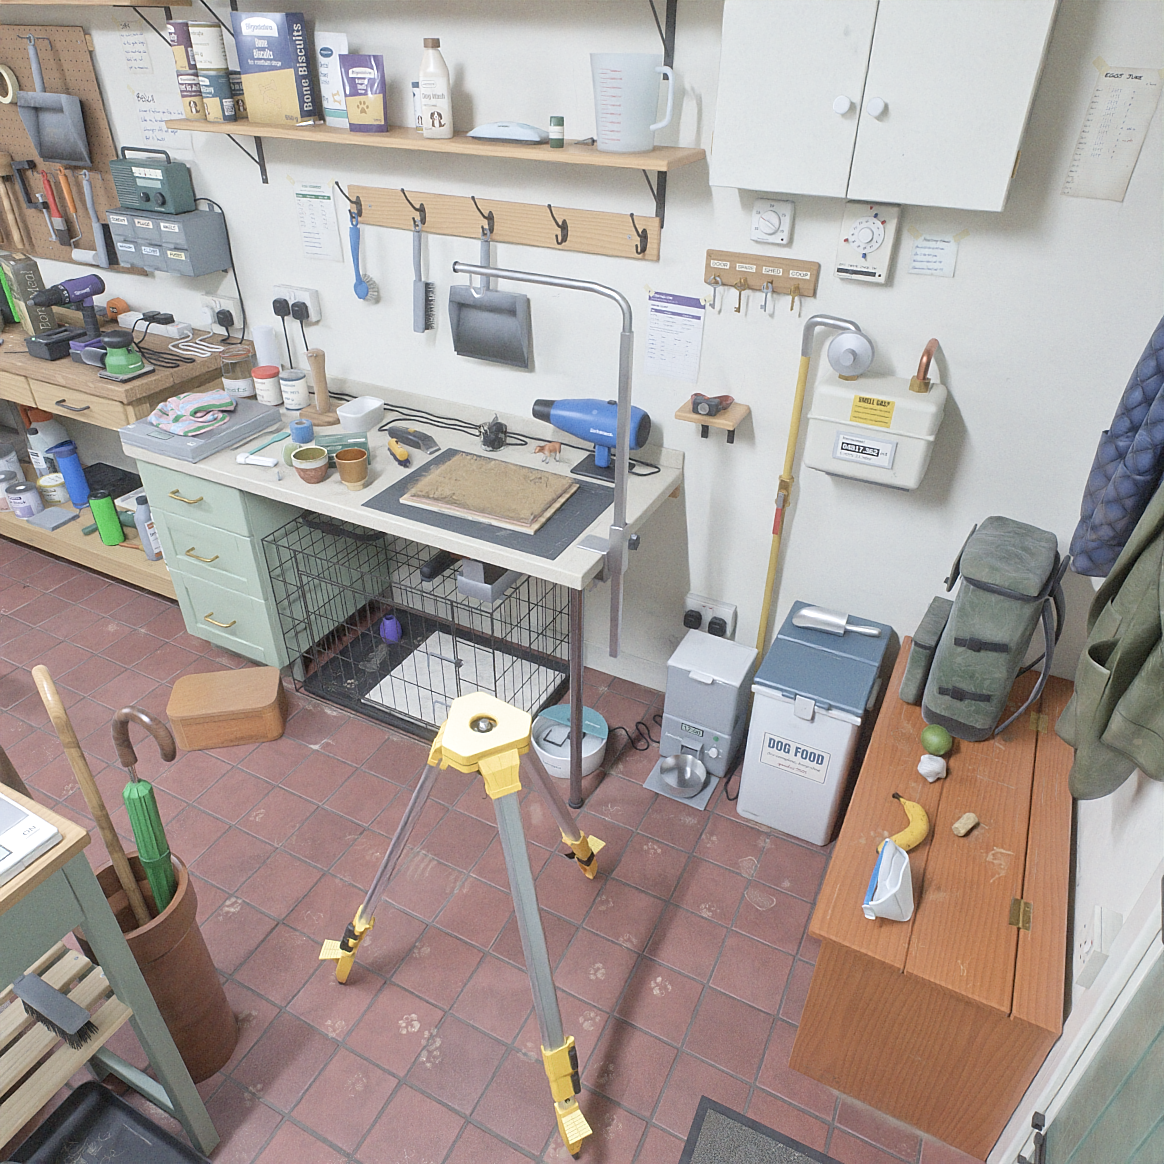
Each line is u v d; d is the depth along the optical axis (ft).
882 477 6.148
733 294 6.565
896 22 4.822
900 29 4.830
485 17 6.404
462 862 7.081
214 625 8.823
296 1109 5.474
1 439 11.810
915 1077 5.164
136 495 10.741
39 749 8.112
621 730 8.413
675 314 6.849
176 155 8.424
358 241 7.707
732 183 5.646
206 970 5.327
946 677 5.999
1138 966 3.812
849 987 5.038
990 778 5.889
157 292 9.515
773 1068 5.718
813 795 7.002
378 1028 5.916
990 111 4.824
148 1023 4.466
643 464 7.549
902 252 5.885
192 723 7.938
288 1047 5.802
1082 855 5.361
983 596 5.635
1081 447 5.965
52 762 7.973
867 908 4.798
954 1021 4.770
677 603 8.289
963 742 6.181
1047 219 5.411
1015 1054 4.677
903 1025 4.983
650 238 6.582
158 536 9.222
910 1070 5.153
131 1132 5.335
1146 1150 3.195
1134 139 5.018
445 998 6.101
